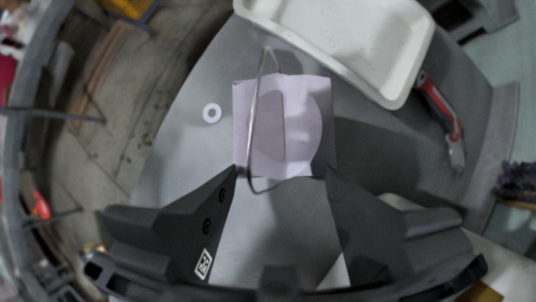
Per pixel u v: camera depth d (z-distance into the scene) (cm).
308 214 20.7
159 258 5.3
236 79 20.8
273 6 20.3
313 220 20.7
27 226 50.0
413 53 17.4
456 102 20.0
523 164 8.9
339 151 20.6
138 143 107.2
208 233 8.5
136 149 107.3
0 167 39.1
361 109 20.5
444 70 20.0
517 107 13.7
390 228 5.4
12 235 35.0
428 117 20.2
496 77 19.8
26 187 114.7
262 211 20.8
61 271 113.4
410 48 18.5
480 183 17.7
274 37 20.7
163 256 5.4
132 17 82.1
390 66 19.9
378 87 20.0
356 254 7.6
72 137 109.7
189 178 21.1
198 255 7.5
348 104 20.5
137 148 107.1
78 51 109.6
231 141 20.9
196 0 105.8
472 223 16.2
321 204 20.6
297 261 20.8
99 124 108.4
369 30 20.0
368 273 6.4
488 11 17.7
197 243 7.4
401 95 16.6
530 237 6.8
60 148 110.5
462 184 20.0
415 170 20.3
